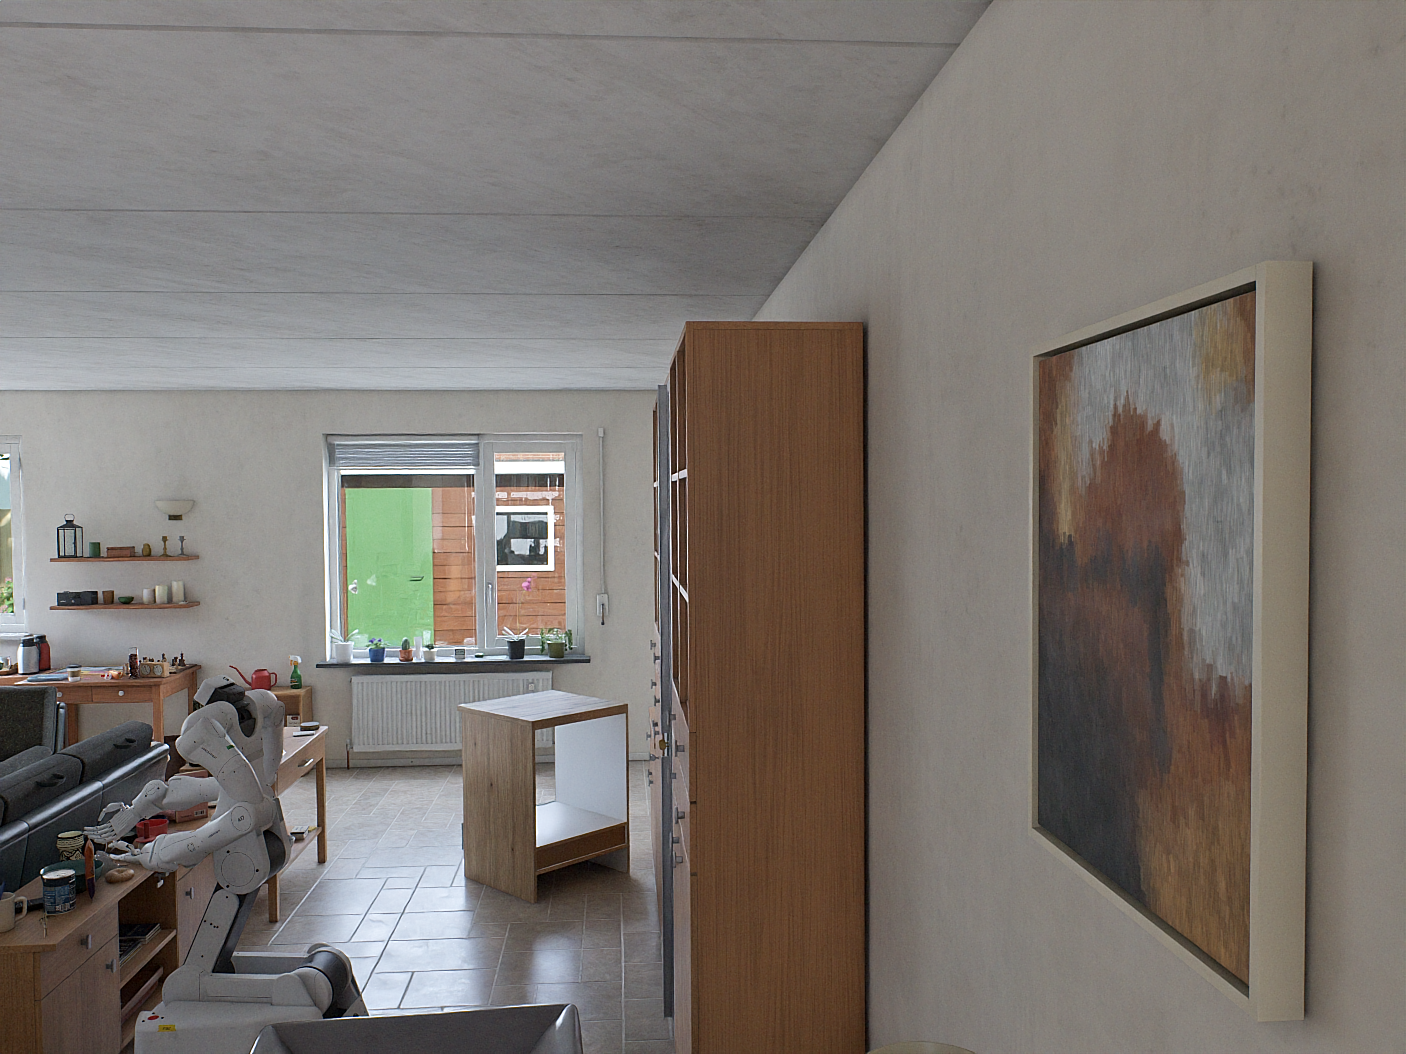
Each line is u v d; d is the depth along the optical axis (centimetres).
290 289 414.5
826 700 269.5
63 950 336.1
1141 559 120.0
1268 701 97.0
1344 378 92.9
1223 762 104.1
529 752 525.5
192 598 788.7
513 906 523.7
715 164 263.2
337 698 798.5
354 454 802.3
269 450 789.1
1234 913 102.5
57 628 782.7
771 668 268.3
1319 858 96.8
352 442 810.2
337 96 217.1
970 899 193.6
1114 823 127.2
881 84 213.0
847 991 272.4
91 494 781.2
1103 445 129.1
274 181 274.5
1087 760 134.4
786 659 268.4
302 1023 249.7
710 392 264.9
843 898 271.5
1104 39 137.5
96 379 711.6
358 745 789.7
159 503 774.1
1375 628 89.4
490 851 549.3
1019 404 167.7
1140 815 120.8
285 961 356.2
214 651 791.1
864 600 274.5
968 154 190.6
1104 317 138.3
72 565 781.9
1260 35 104.4
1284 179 100.9
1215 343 104.8
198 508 786.9
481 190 283.8
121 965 387.7
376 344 562.0
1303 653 97.1
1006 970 175.9
